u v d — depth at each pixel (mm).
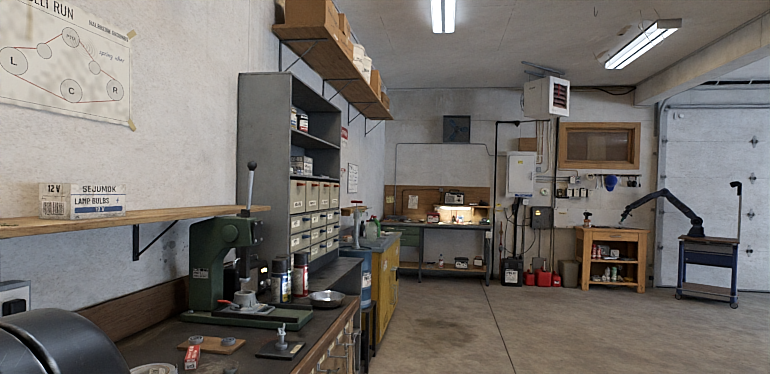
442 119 6308
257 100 1889
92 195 937
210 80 1687
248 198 1482
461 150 6275
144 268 1339
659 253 5832
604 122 5941
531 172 5988
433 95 6321
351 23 3919
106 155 1177
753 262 5654
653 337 3784
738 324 4220
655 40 3925
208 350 1128
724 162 5682
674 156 5777
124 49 1227
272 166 1884
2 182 902
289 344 1180
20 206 941
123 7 1224
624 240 5503
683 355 3367
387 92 6426
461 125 6257
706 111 5704
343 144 3875
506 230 6198
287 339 1248
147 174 1343
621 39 4138
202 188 1653
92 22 1114
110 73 1178
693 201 5751
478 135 6232
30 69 952
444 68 5299
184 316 1375
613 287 5667
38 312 166
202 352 1133
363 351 3028
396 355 3269
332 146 2619
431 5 3337
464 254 6299
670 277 5817
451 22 3640
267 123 1884
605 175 5950
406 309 4553
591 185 6004
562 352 3389
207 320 1363
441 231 6344
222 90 1779
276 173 1882
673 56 4600
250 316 1340
